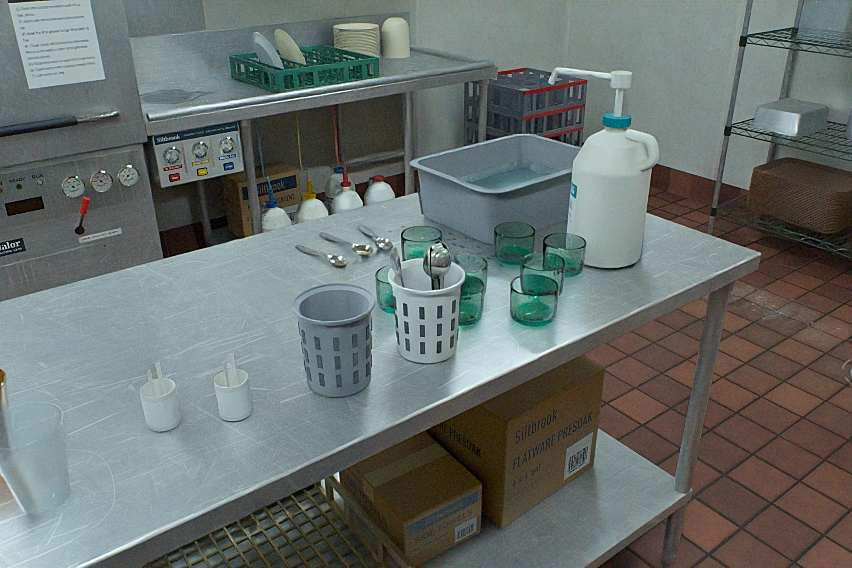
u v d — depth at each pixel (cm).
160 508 87.4
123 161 262.6
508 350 118.8
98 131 252.2
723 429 242.2
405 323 112.8
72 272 265.6
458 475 165.2
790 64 366.2
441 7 414.6
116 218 268.6
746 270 150.6
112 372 113.8
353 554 164.0
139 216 273.6
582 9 465.5
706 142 420.9
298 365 115.3
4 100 231.7
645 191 140.6
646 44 434.9
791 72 370.7
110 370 114.3
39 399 107.5
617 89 136.5
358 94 313.4
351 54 341.6
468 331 124.3
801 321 306.0
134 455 96.1
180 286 140.3
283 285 140.4
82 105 246.2
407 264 117.8
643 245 156.0
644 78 442.6
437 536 160.6
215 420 102.8
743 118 398.6
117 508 87.5
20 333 124.8
